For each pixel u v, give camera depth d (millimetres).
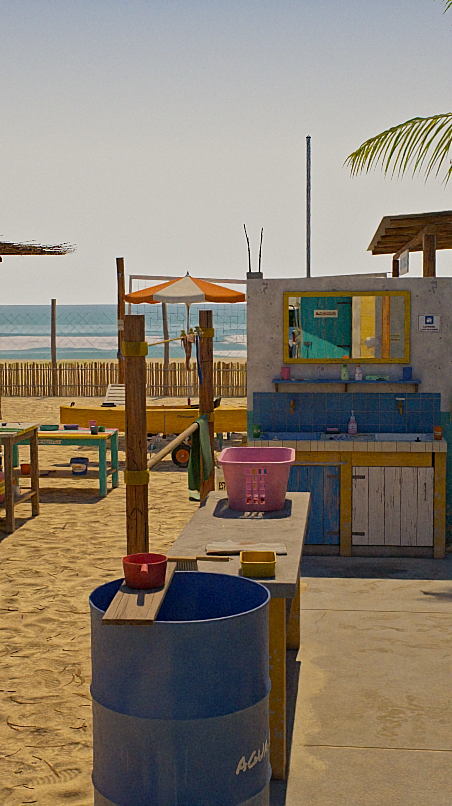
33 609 6201
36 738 4354
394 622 5892
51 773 4039
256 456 5514
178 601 3597
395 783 3923
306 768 4054
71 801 3806
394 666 5181
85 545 7825
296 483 7405
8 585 6739
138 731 3084
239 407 12004
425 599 6343
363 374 7755
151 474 11056
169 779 3073
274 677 3922
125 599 3192
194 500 9598
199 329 5305
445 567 7102
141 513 3702
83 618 6026
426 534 7339
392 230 10449
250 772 3179
